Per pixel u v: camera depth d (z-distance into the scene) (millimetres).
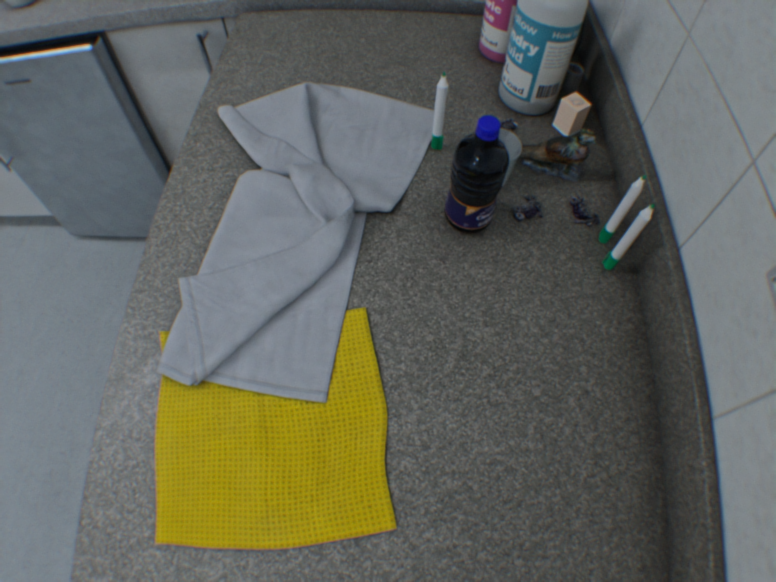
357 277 572
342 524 442
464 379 515
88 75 962
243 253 582
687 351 446
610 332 540
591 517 444
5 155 1201
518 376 516
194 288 551
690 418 426
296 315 544
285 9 857
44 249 1637
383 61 760
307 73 746
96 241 1651
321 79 738
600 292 564
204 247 591
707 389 432
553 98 679
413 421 494
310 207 580
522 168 653
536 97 667
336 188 597
